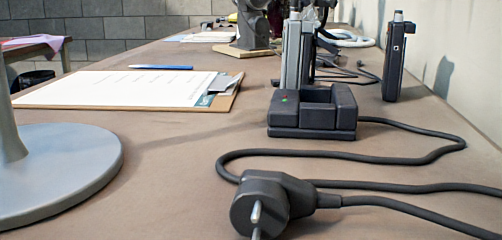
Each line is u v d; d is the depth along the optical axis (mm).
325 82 620
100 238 226
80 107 474
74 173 282
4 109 283
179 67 709
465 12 503
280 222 219
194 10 2994
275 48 877
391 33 482
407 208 231
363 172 314
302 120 376
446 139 383
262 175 237
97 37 3174
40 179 270
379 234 232
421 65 703
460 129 411
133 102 491
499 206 258
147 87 567
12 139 292
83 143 337
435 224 241
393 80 500
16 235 224
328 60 724
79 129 374
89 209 257
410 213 231
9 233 226
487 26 437
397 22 482
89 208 258
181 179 302
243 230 223
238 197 218
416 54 737
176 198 274
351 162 333
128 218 248
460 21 520
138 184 293
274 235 222
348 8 1940
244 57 828
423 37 693
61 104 484
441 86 593
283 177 236
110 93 535
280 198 217
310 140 382
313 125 377
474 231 215
